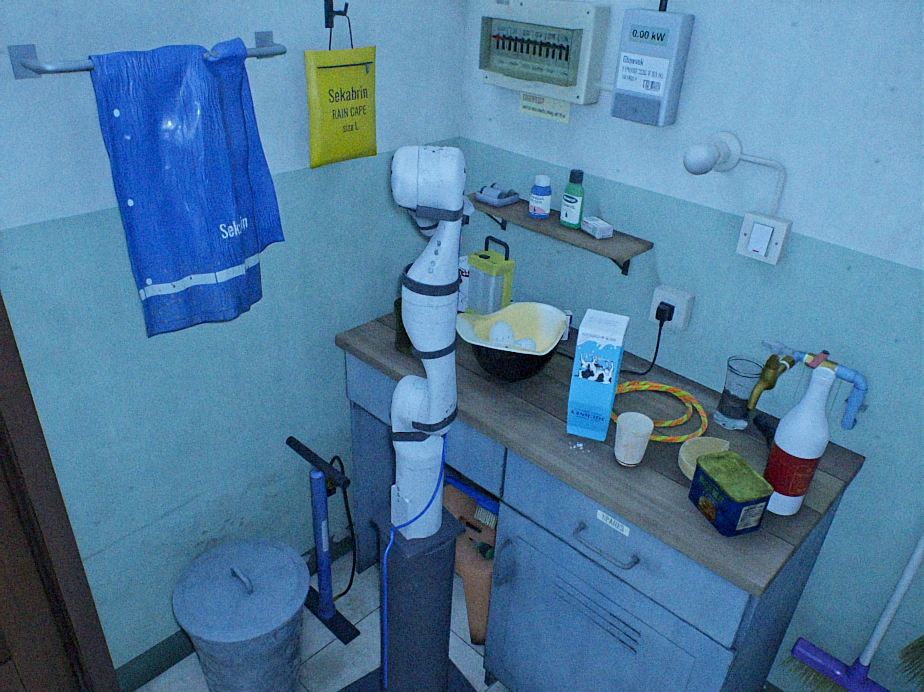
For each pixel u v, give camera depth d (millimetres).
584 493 1346
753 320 1523
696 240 1552
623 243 1606
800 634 1705
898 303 1315
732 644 1243
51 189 1236
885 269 1312
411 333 1180
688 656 1317
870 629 1574
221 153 1320
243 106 1373
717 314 1576
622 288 1727
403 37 1663
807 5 1256
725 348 1590
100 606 1647
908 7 1157
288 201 1603
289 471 1936
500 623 1712
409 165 1035
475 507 2119
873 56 1213
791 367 1403
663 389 1609
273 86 1469
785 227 1377
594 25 1486
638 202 1619
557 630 1564
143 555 1682
